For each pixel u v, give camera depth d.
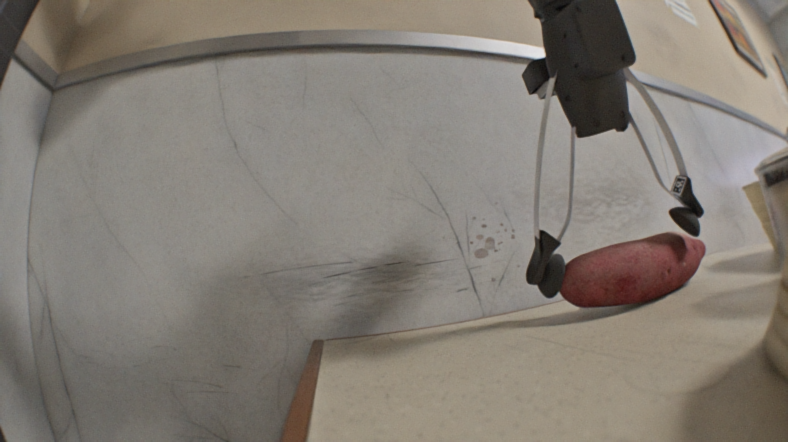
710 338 0.108
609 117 0.211
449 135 0.376
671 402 0.074
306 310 0.310
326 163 0.343
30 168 0.257
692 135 0.492
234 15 0.360
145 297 0.279
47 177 0.272
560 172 0.396
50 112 0.285
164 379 0.265
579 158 0.408
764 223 0.238
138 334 0.269
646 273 0.210
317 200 0.333
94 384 0.241
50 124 0.283
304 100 0.353
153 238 0.292
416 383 0.153
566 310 0.278
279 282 0.310
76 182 0.281
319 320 0.310
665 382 0.089
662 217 0.424
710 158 0.496
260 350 0.293
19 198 0.236
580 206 0.392
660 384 0.089
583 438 0.074
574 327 0.210
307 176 0.336
